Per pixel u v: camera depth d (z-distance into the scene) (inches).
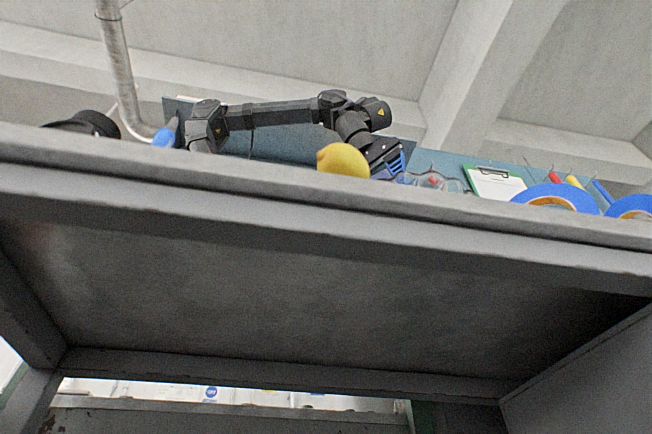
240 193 14.11
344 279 18.20
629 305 20.03
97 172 13.34
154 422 24.73
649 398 16.30
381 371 25.91
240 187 13.89
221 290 18.86
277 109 30.40
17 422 19.88
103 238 15.94
